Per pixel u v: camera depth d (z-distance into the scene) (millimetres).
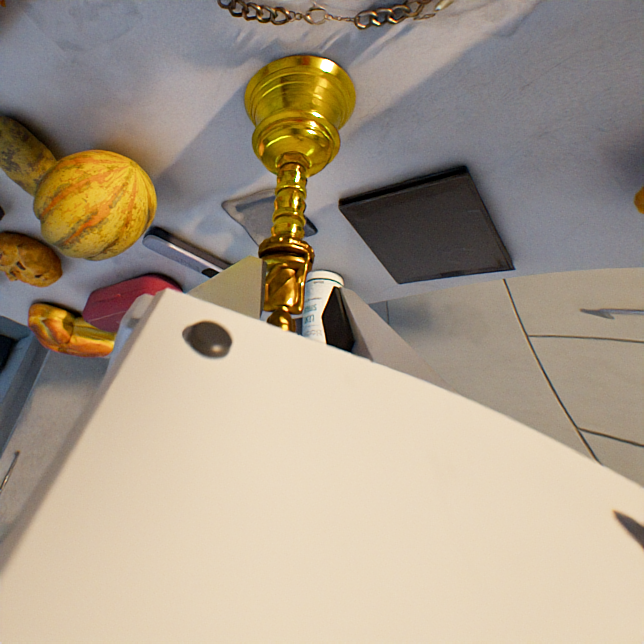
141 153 363
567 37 234
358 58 259
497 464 54
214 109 310
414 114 283
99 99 324
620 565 50
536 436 62
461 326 1406
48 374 2760
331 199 364
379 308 1654
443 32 238
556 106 263
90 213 308
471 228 342
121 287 553
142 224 339
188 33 267
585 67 245
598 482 59
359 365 62
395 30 242
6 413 2999
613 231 335
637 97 256
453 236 354
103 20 271
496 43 239
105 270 555
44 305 675
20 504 2461
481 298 1411
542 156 292
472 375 1315
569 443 1152
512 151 292
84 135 358
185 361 52
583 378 1184
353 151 317
